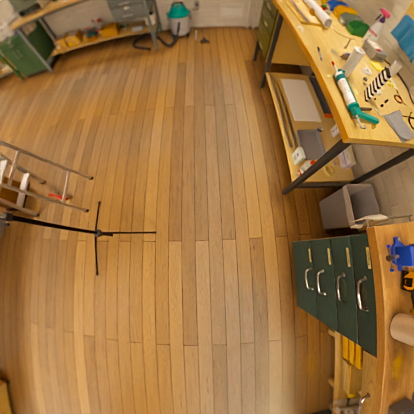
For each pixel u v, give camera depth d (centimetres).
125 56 213.7
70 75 210.0
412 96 71.7
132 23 209.0
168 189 153.2
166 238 141.2
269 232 140.5
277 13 111.5
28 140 178.1
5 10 137.1
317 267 91.4
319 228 140.0
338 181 130.3
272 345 115.3
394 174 93.5
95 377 107.9
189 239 140.6
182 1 192.1
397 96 70.3
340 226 116.5
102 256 137.7
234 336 118.6
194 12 208.6
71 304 125.8
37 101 198.9
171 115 176.6
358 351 81.2
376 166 108.6
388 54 79.7
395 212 93.7
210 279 131.5
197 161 160.2
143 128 173.0
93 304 126.2
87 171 161.0
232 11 207.5
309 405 97.5
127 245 140.1
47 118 186.5
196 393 105.5
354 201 125.9
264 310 123.5
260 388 105.2
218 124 171.6
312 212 144.1
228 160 159.7
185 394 105.3
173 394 105.3
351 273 64.3
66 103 191.9
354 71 75.0
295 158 130.6
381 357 40.0
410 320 36.2
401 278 46.0
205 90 186.1
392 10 64.5
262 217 144.2
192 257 136.6
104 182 156.9
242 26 230.0
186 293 128.8
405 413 29.8
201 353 115.3
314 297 92.3
